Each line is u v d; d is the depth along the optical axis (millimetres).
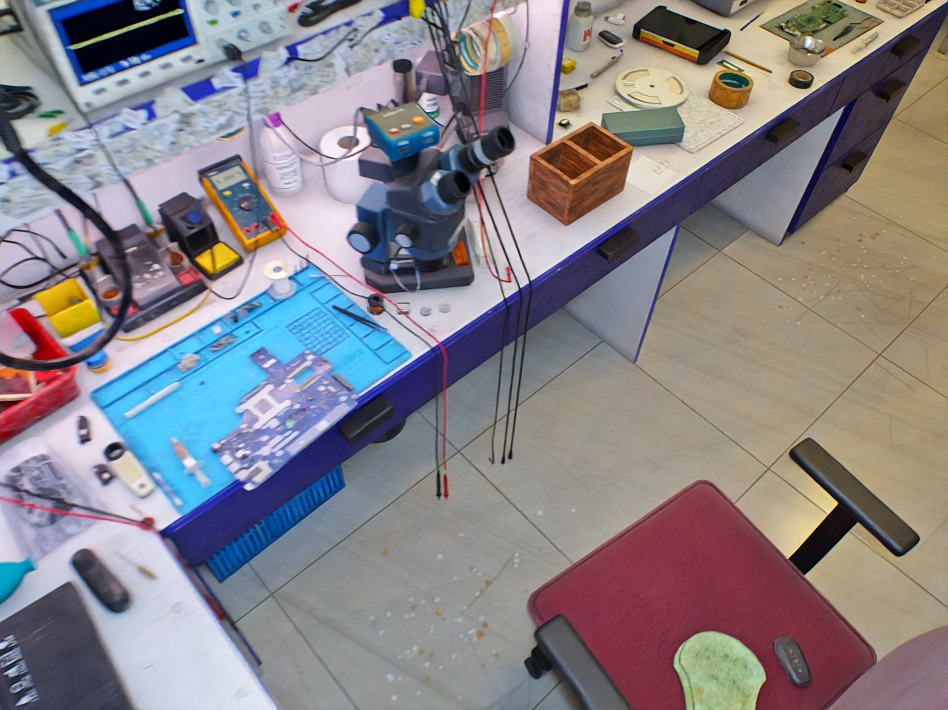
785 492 1994
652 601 1297
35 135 924
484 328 1405
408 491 1972
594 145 1565
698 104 1777
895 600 1817
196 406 1213
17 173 911
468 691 1667
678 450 2068
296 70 1106
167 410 1207
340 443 1296
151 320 1328
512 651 1723
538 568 1849
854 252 2577
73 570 1022
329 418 1197
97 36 892
